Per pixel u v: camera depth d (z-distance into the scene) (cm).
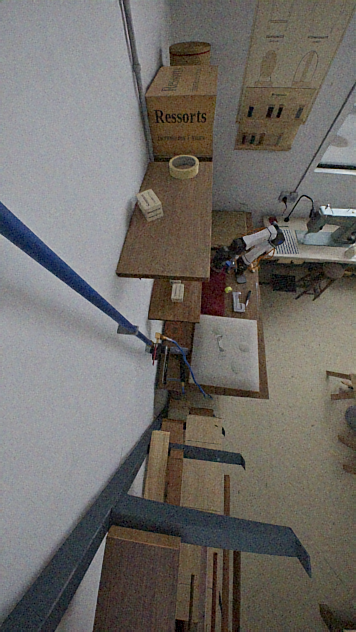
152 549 27.4
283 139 106.4
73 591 20.0
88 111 25.9
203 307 116.2
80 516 31.8
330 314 198.1
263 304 206.7
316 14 63.4
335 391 167.4
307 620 109.7
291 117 96.0
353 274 203.8
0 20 12.7
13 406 18.2
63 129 21.6
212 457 61.7
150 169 55.9
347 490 137.8
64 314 25.3
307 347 185.1
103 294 36.2
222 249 95.8
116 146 35.9
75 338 28.2
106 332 38.7
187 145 55.7
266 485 142.6
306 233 145.4
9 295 17.2
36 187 18.9
